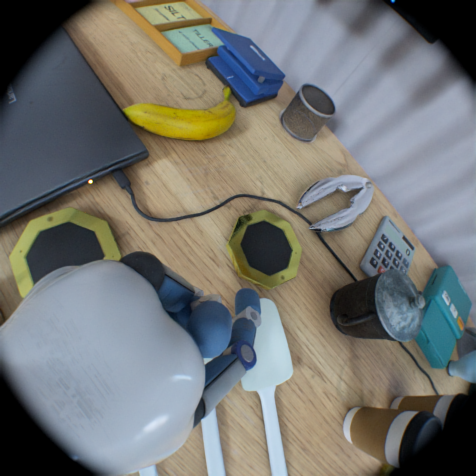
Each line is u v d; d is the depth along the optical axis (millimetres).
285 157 378
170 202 282
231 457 214
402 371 324
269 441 224
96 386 60
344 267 343
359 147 463
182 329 84
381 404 294
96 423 57
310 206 362
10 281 196
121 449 59
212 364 126
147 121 279
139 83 324
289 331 282
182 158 308
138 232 257
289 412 249
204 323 98
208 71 384
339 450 253
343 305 286
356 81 403
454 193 375
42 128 230
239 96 373
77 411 55
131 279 81
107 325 68
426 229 459
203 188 305
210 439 206
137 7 374
